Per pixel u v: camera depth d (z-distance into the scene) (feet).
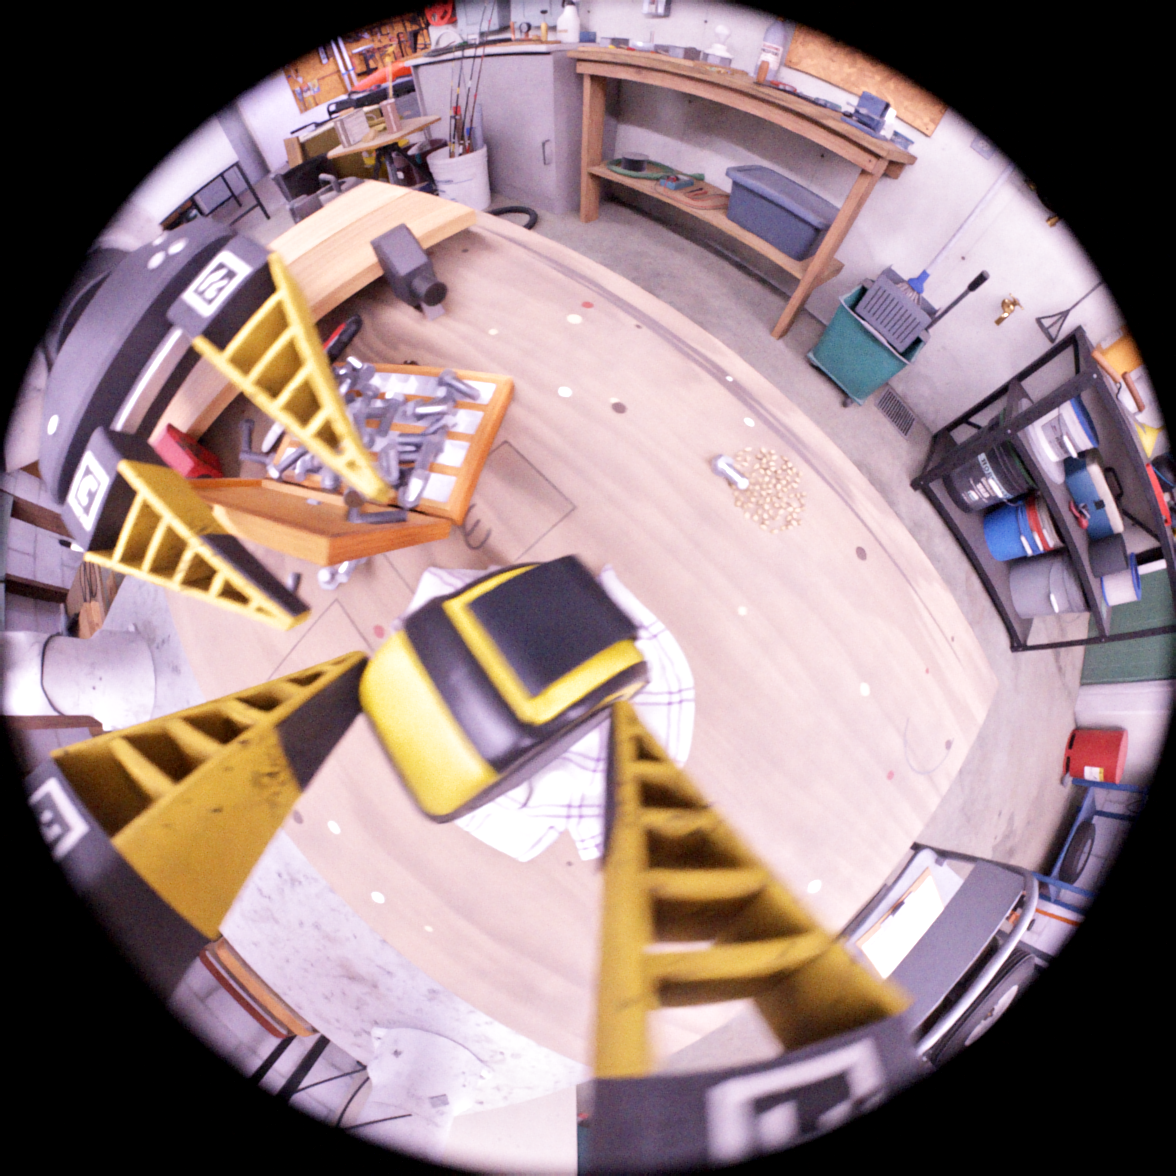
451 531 0.891
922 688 0.848
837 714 0.833
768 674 0.850
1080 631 3.443
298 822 0.735
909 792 0.789
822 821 0.779
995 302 1.850
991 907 0.738
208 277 0.170
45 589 1.859
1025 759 3.020
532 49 1.525
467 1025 0.877
